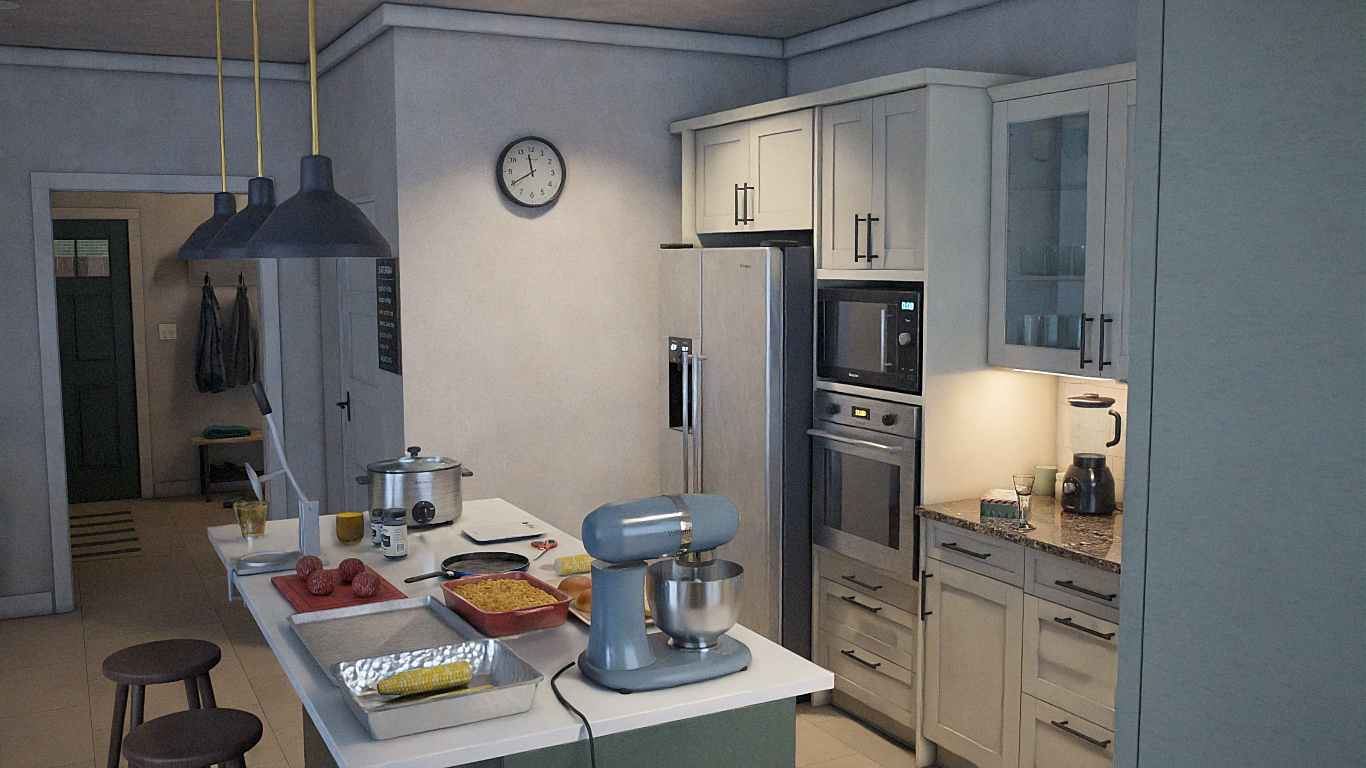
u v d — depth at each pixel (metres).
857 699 4.520
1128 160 3.487
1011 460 4.147
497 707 2.137
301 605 2.802
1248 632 0.618
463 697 2.096
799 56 5.558
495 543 3.467
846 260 4.330
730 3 4.791
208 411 8.885
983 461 4.087
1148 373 0.669
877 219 4.146
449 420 5.036
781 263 4.446
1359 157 0.552
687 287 4.966
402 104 4.829
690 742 2.227
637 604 2.316
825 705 4.650
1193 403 0.641
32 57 5.602
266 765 4.112
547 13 4.967
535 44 5.067
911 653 4.123
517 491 5.206
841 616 4.487
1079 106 3.632
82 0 4.625
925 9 4.677
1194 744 0.651
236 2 4.698
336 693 2.271
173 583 6.436
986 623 3.765
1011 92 3.870
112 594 6.224
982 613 3.779
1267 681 0.609
